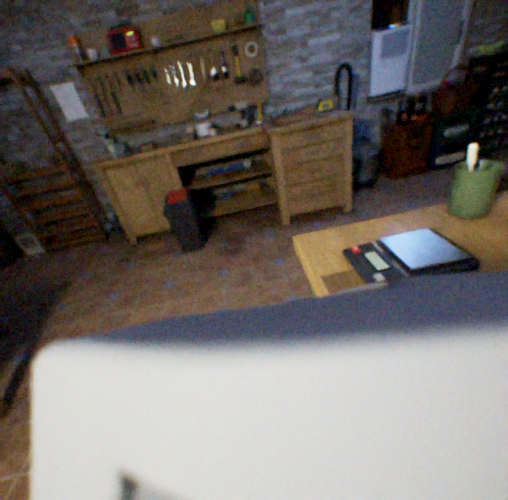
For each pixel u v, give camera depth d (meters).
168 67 2.529
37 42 2.399
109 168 2.440
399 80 2.780
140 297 2.035
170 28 2.391
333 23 2.513
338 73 2.616
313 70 2.683
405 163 2.926
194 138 2.433
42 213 3.160
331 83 2.755
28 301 2.298
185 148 2.395
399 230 0.544
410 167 2.954
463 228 0.509
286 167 2.275
